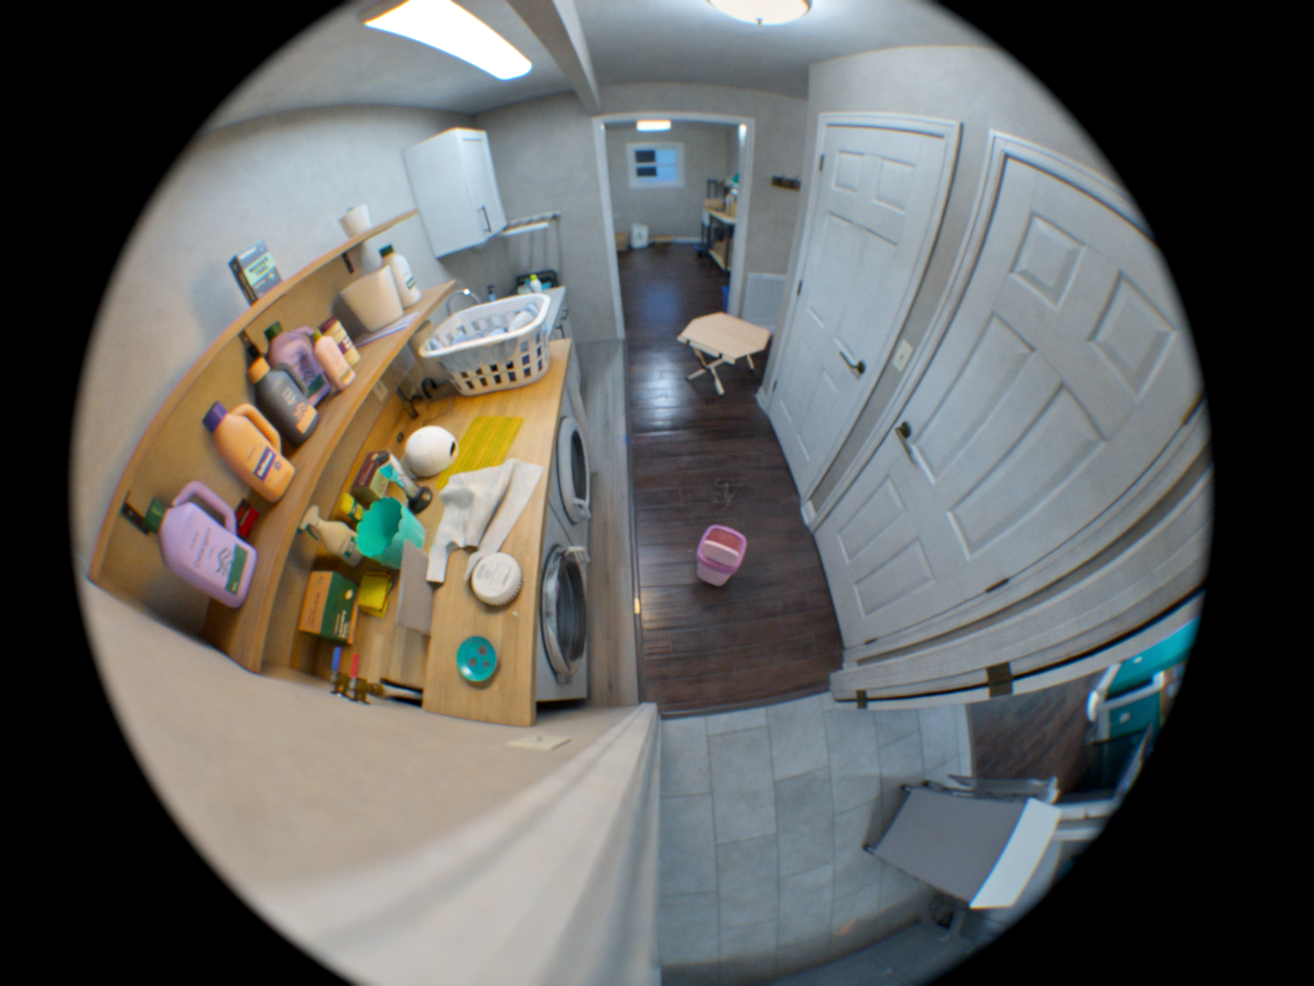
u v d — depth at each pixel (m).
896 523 1.079
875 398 1.141
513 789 0.181
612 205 4.758
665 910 0.713
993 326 0.497
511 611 0.715
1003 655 0.428
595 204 2.033
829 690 1.330
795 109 1.227
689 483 2.109
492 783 0.187
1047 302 0.289
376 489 0.889
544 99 1.205
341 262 0.710
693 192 4.566
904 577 1.022
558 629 0.976
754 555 1.801
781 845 0.888
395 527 0.858
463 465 0.983
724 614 1.625
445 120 0.949
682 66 0.834
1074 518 0.316
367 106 0.398
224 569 0.270
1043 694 0.867
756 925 0.583
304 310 0.607
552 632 0.955
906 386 0.929
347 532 0.745
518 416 1.097
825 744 1.173
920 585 0.931
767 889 0.732
